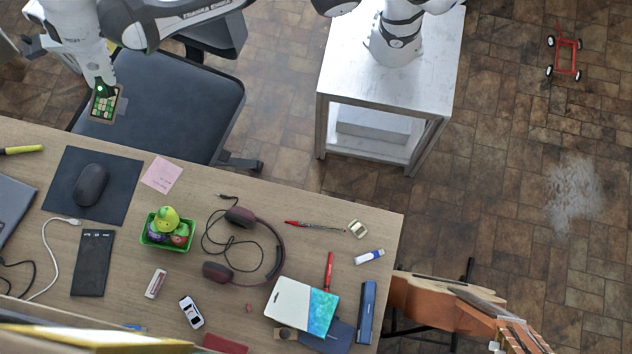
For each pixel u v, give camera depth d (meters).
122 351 0.408
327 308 1.119
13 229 1.195
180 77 1.600
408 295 1.409
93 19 0.830
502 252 1.950
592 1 2.316
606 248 1.961
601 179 2.049
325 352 1.115
